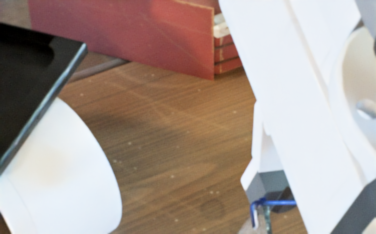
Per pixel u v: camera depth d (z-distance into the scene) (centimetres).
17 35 47.1
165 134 54.0
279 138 32.4
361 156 25.9
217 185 51.2
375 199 25.2
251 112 55.1
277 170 36.4
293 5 31.4
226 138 53.7
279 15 31.8
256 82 33.6
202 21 54.5
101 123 54.6
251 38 33.7
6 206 41.2
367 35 27.8
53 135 43.0
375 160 25.5
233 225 49.3
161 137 53.8
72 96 56.2
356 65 27.0
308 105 30.6
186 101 55.8
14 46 46.7
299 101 31.1
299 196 31.5
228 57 56.4
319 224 30.5
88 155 43.3
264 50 32.9
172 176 51.7
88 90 56.6
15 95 44.3
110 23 57.0
